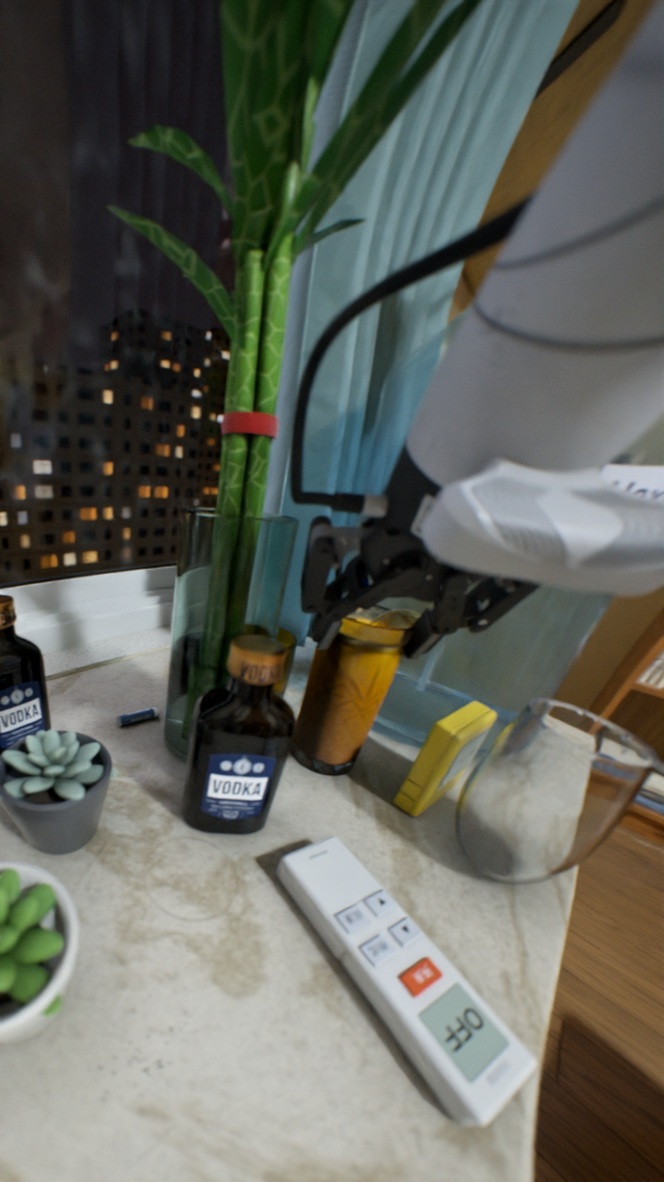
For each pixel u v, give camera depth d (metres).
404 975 0.162
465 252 0.100
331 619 0.240
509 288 0.084
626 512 0.091
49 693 0.426
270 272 0.163
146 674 0.473
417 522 0.149
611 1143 0.432
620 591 0.099
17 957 0.139
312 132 0.142
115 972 0.186
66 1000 0.173
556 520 0.092
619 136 0.069
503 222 0.095
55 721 0.379
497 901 0.214
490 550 0.101
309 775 0.322
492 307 0.089
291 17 0.107
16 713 0.295
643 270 0.070
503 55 0.281
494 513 0.095
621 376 0.080
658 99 0.066
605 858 0.834
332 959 0.191
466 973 0.177
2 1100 0.135
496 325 0.090
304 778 0.319
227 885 0.232
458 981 0.158
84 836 0.242
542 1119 0.444
